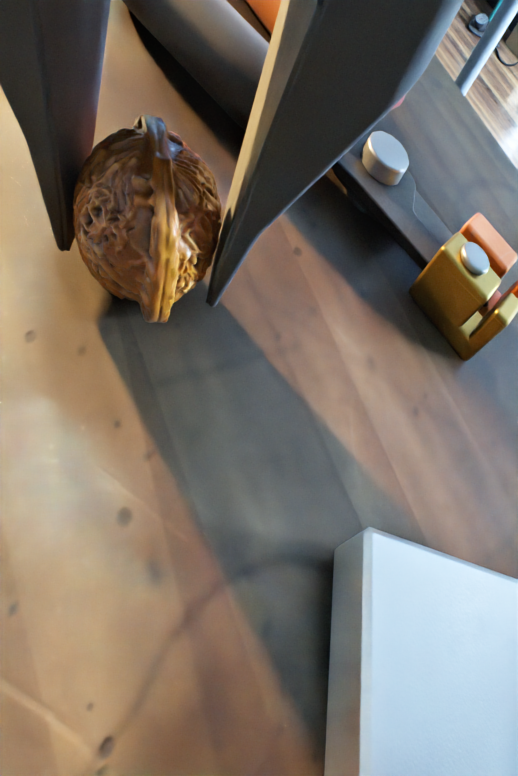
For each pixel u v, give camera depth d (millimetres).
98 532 99
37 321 113
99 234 103
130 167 100
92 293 122
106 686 88
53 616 90
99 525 99
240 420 121
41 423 104
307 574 111
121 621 93
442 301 157
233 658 98
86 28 99
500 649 99
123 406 112
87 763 83
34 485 98
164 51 176
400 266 171
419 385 149
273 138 86
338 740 91
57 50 86
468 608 101
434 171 208
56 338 113
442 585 101
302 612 106
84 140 112
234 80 157
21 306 114
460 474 140
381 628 92
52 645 88
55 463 101
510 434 154
